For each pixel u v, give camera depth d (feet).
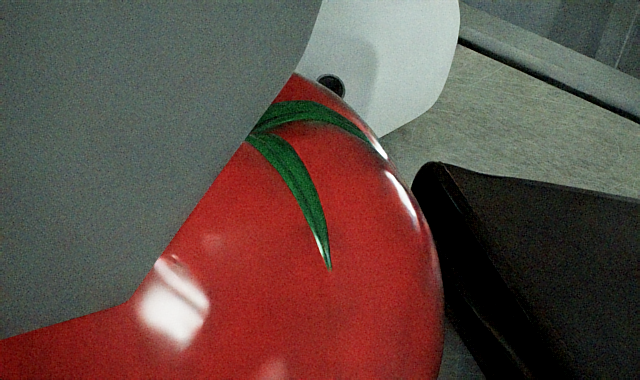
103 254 0.247
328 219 0.354
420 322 0.373
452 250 0.717
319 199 0.355
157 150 0.224
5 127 0.186
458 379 0.623
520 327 0.640
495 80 1.175
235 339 0.322
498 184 0.734
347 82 0.817
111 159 0.216
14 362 0.311
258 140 0.360
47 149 0.199
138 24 0.186
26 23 0.167
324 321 0.340
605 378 0.562
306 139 0.373
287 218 0.341
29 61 0.175
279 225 0.338
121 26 0.183
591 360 0.573
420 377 0.376
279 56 0.223
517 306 0.666
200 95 0.217
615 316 0.623
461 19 1.308
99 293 0.262
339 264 0.350
